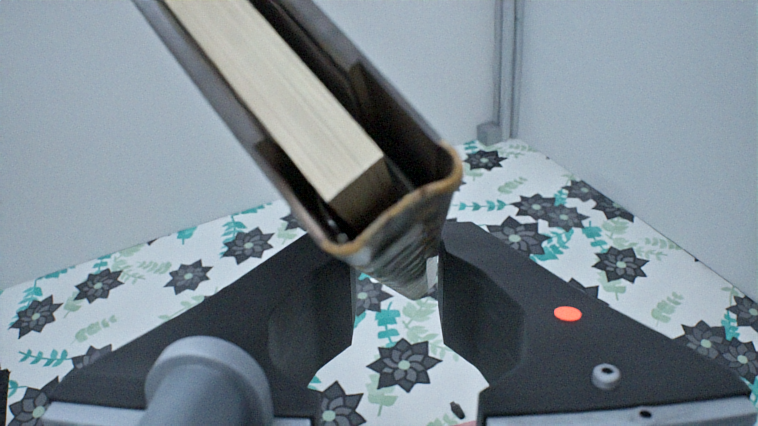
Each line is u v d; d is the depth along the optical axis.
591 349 0.085
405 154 0.080
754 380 0.435
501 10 0.729
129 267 0.637
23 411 0.458
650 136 0.592
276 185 0.059
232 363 0.065
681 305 0.523
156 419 0.055
